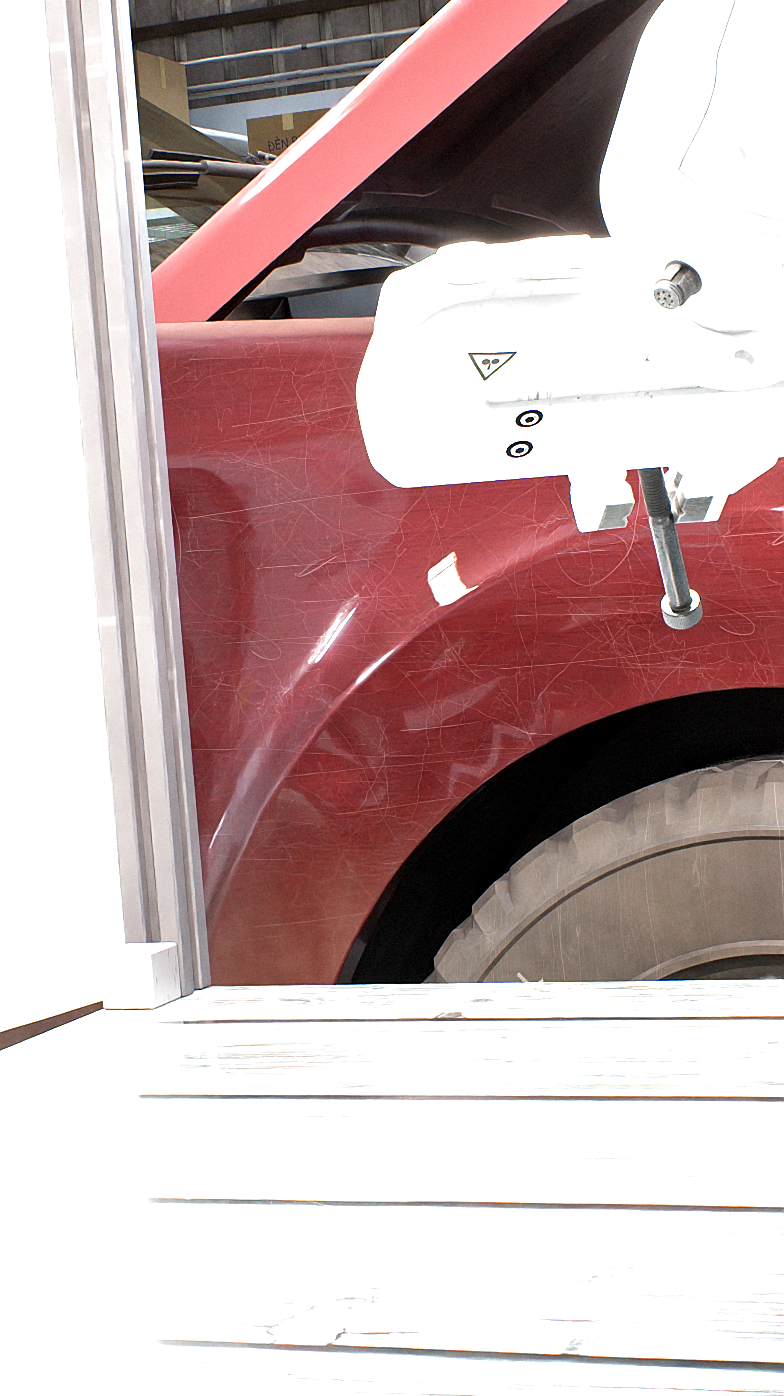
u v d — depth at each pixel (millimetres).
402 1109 1476
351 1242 1219
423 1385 1015
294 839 2577
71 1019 2734
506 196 3594
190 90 13458
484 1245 1197
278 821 2580
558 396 866
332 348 2590
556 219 3706
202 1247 1231
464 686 2497
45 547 1844
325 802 2560
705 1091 1461
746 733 2821
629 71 3492
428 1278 1153
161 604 1866
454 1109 1466
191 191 4358
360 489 2563
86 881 1874
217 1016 1791
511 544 2481
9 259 1819
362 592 2555
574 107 3403
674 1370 1010
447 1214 1253
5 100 1821
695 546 2402
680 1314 1076
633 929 2452
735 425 892
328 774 2557
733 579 2391
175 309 2700
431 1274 1159
